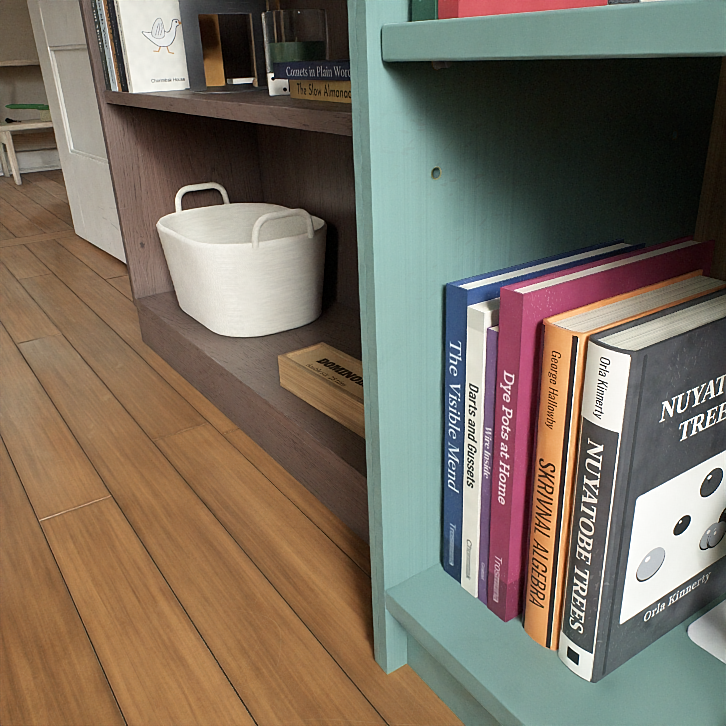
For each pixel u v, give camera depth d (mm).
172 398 1085
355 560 727
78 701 583
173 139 1205
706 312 432
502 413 463
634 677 473
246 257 997
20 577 724
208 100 803
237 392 959
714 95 588
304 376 846
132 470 902
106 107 1132
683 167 597
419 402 513
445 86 437
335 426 803
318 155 1128
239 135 1267
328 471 783
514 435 458
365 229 448
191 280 1078
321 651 620
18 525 805
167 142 1201
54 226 2230
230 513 809
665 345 386
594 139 526
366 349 485
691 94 572
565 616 472
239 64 1227
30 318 1446
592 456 413
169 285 1283
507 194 495
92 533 786
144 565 733
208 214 1238
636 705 454
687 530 473
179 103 876
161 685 593
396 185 441
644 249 499
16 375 1187
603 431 401
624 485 410
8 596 700
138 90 1021
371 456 519
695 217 629
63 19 1632
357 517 752
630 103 535
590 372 399
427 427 525
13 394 1120
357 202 448
